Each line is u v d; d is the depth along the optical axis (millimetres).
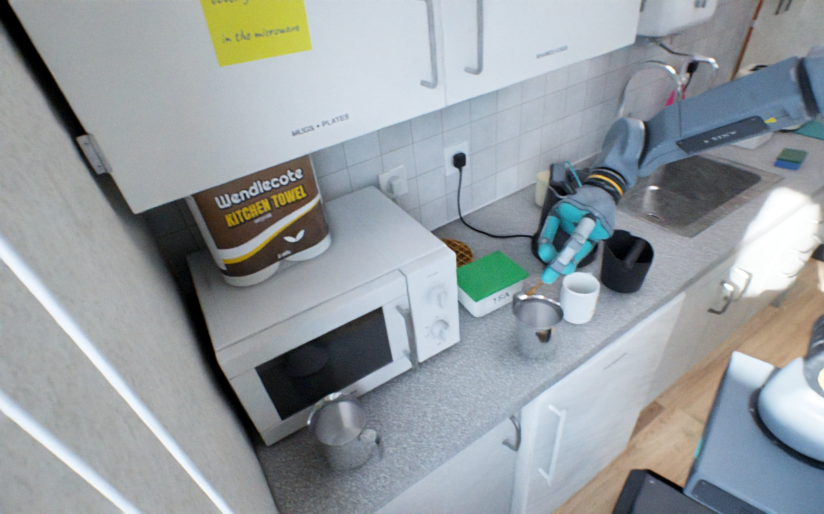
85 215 417
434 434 847
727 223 1263
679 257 1170
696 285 1291
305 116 656
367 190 1077
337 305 768
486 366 960
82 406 221
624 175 646
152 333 461
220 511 387
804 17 2043
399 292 822
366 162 1142
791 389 693
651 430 1739
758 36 1942
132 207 585
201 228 760
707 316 1523
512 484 1245
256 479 700
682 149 624
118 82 513
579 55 908
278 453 849
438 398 909
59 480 172
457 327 974
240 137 619
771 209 1293
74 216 377
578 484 1504
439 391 922
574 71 1399
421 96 749
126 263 501
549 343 933
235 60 568
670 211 1625
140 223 800
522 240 1300
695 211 1609
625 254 1132
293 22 584
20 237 246
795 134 1637
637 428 1752
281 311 768
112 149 541
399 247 879
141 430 288
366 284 804
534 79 1322
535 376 926
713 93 570
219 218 734
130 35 498
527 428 1042
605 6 881
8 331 187
